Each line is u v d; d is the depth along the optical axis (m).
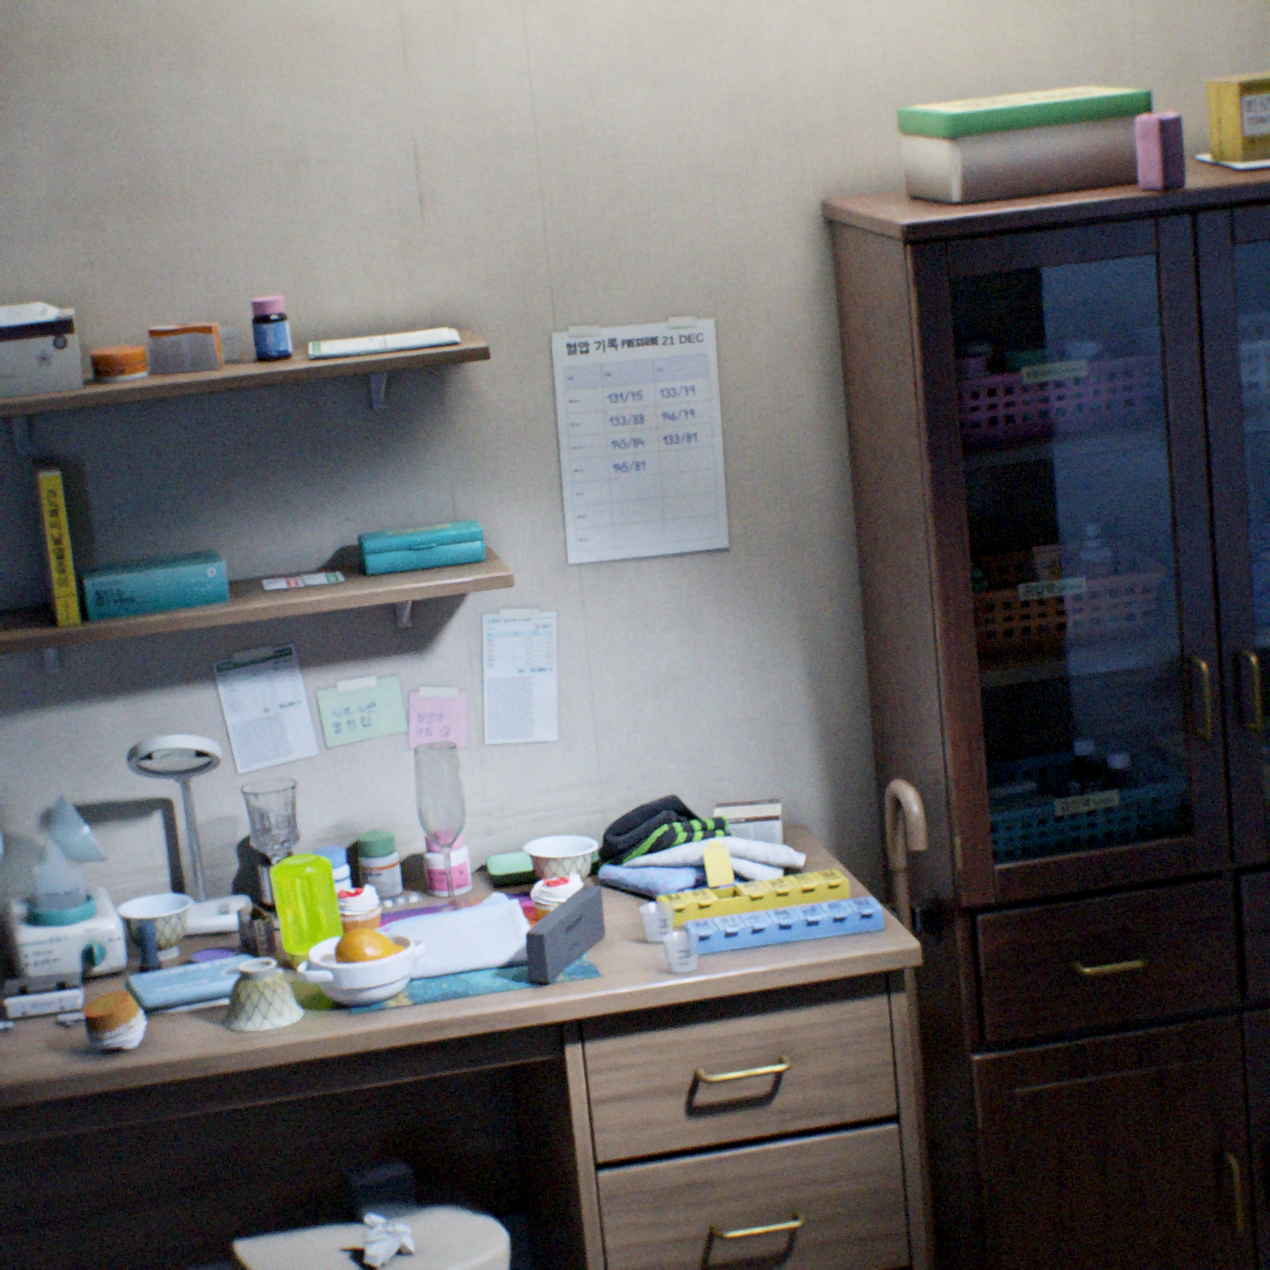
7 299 4.067
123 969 4.045
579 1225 3.904
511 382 4.207
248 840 4.255
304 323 4.143
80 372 3.949
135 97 4.051
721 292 4.238
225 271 4.112
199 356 4.011
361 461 4.190
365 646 4.236
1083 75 4.276
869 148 4.239
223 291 4.116
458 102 4.127
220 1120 4.271
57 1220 4.255
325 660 4.229
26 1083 3.682
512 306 4.189
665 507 4.275
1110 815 4.167
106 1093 3.745
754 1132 3.893
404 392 4.183
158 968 4.013
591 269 4.200
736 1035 3.866
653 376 4.239
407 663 4.251
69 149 4.047
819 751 4.381
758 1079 3.882
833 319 4.273
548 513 4.249
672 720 4.334
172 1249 4.292
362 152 4.116
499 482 4.229
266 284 4.124
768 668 4.345
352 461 4.187
